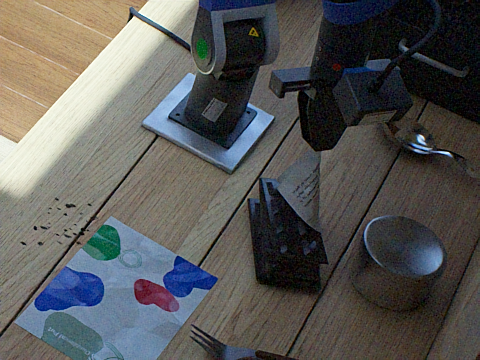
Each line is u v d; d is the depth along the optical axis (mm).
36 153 1608
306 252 1499
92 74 1731
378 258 1484
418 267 1485
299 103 1438
